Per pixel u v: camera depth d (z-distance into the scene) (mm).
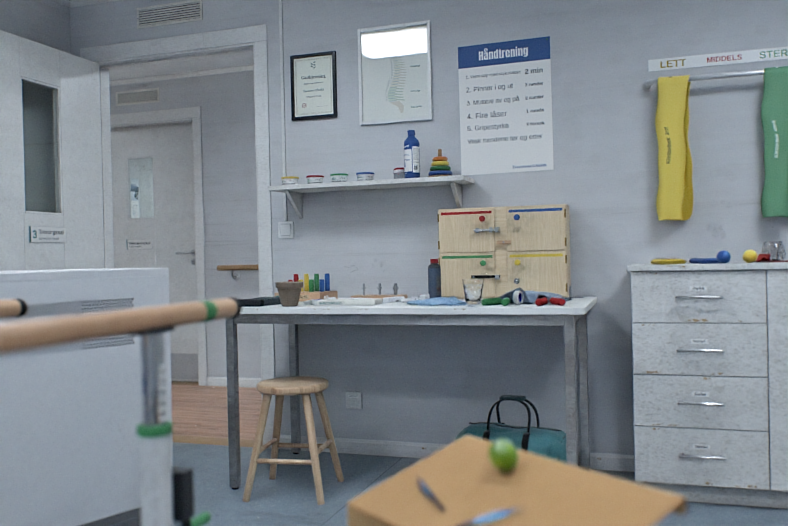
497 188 3472
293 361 3707
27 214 3633
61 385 2340
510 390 3467
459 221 3349
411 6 3587
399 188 3619
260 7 3836
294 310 3015
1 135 3495
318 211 3752
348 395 3706
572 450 2725
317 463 2968
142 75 5889
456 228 3354
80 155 3982
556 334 3398
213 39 3908
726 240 3173
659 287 2849
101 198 4129
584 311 2675
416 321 2909
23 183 3616
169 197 6008
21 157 3605
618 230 3308
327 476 3325
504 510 1227
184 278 5976
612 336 3322
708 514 2740
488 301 2865
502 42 3453
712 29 3178
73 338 1245
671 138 3144
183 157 5962
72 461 2364
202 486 3219
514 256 3275
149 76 5911
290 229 3790
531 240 3252
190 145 5941
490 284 3310
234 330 3161
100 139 4130
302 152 3775
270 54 3822
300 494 3079
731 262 3037
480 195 3497
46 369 2304
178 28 3988
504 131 3456
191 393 5495
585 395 3273
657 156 3253
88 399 2407
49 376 2311
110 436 2464
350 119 3692
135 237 6113
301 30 3767
